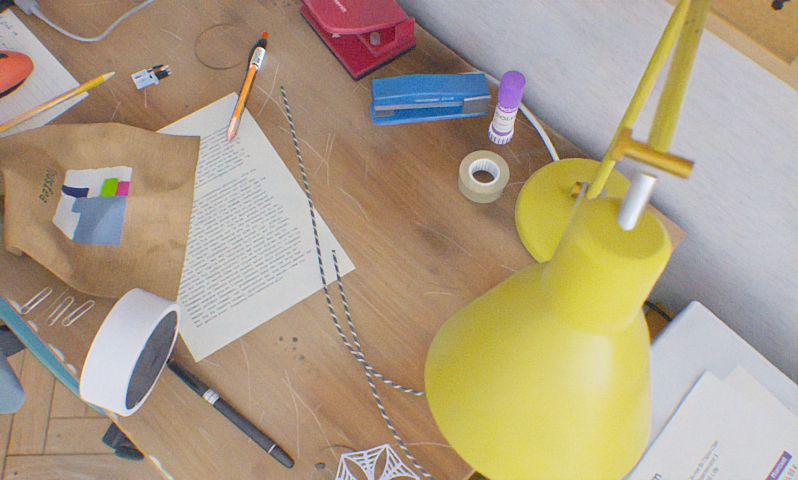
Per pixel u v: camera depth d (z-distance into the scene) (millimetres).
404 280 745
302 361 711
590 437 392
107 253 743
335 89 830
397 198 780
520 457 400
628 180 774
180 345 715
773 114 617
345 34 843
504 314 394
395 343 720
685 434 684
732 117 651
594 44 712
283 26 862
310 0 780
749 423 689
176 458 674
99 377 613
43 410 1421
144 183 761
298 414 692
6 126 796
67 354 709
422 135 810
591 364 373
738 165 685
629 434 408
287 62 843
